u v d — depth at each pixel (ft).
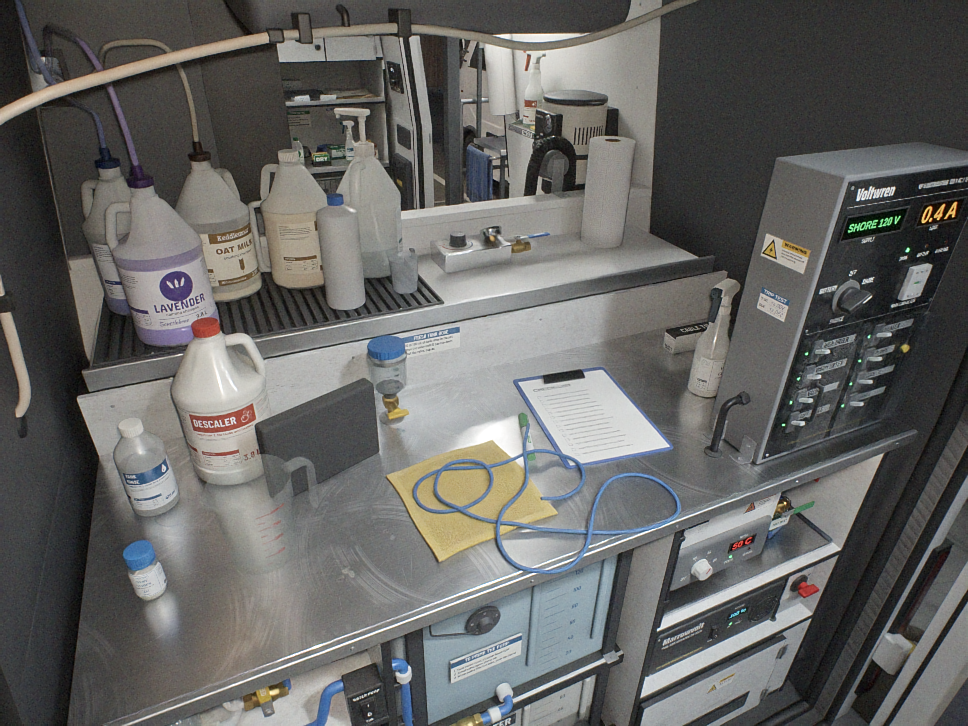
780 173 3.240
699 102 5.230
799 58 4.263
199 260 3.767
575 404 4.346
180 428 3.976
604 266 5.299
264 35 2.687
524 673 4.252
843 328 3.492
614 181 5.369
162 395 3.823
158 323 3.738
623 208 5.548
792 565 4.711
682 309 5.399
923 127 3.669
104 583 3.011
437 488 3.597
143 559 2.803
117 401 3.724
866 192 3.016
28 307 3.163
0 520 2.401
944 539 4.617
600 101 5.992
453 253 5.060
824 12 4.002
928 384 4.138
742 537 4.340
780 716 5.580
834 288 3.278
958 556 7.283
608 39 6.064
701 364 4.358
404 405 4.338
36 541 2.857
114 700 2.516
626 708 4.730
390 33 3.001
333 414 3.494
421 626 2.909
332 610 2.894
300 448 3.424
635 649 4.416
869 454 4.000
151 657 2.680
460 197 15.691
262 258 4.814
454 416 4.232
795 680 5.855
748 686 5.283
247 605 2.912
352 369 4.300
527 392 4.470
